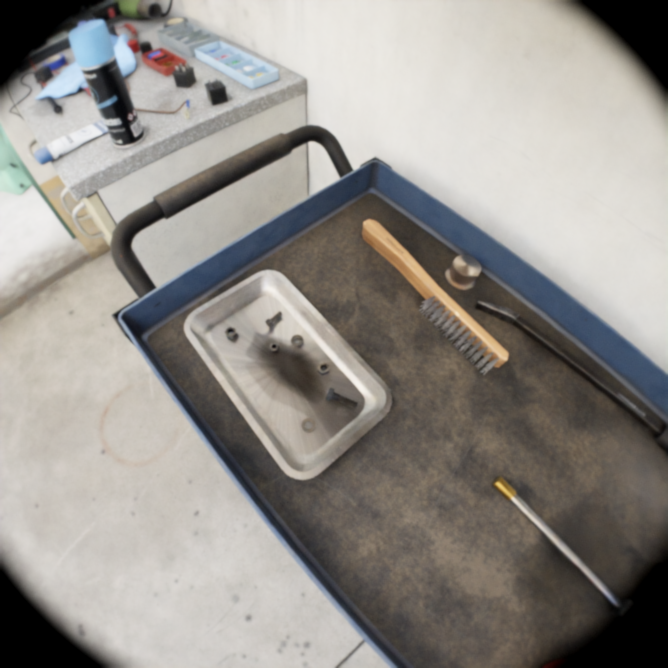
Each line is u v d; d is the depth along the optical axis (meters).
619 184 0.353
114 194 0.514
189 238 0.682
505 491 0.344
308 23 0.530
